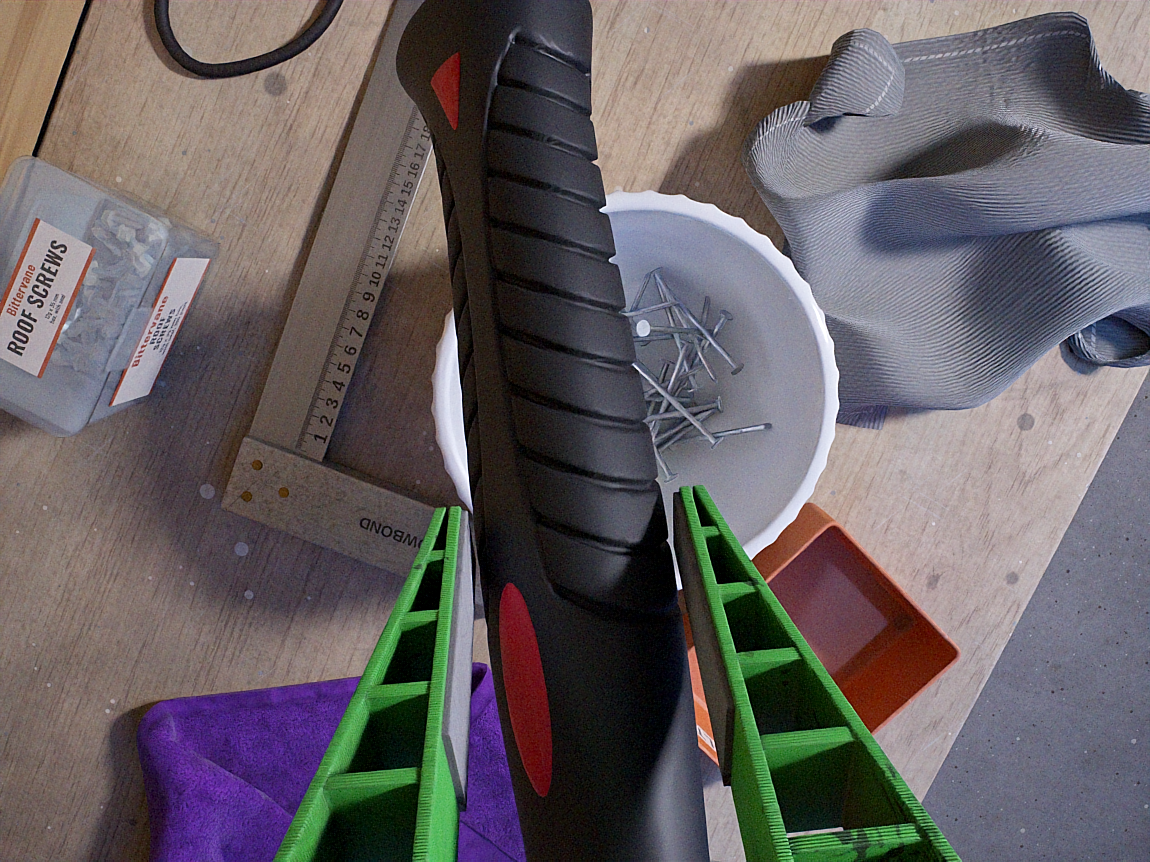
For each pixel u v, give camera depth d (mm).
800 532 462
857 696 492
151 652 514
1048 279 443
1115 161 398
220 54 467
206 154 475
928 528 498
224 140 473
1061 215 416
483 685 498
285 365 481
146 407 494
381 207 471
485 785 511
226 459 497
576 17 171
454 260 165
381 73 464
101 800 527
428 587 135
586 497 137
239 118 472
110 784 526
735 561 130
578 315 148
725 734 110
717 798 522
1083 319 431
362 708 110
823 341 356
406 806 103
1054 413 488
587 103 170
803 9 461
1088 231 465
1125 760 1464
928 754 516
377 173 470
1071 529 1411
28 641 514
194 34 466
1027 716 1455
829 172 459
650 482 152
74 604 510
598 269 154
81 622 512
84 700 518
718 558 137
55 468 499
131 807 527
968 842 1488
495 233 155
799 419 394
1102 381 485
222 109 471
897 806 95
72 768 524
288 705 513
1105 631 1434
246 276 483
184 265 439
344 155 469
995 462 492
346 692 511
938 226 438
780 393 427
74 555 506
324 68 468
